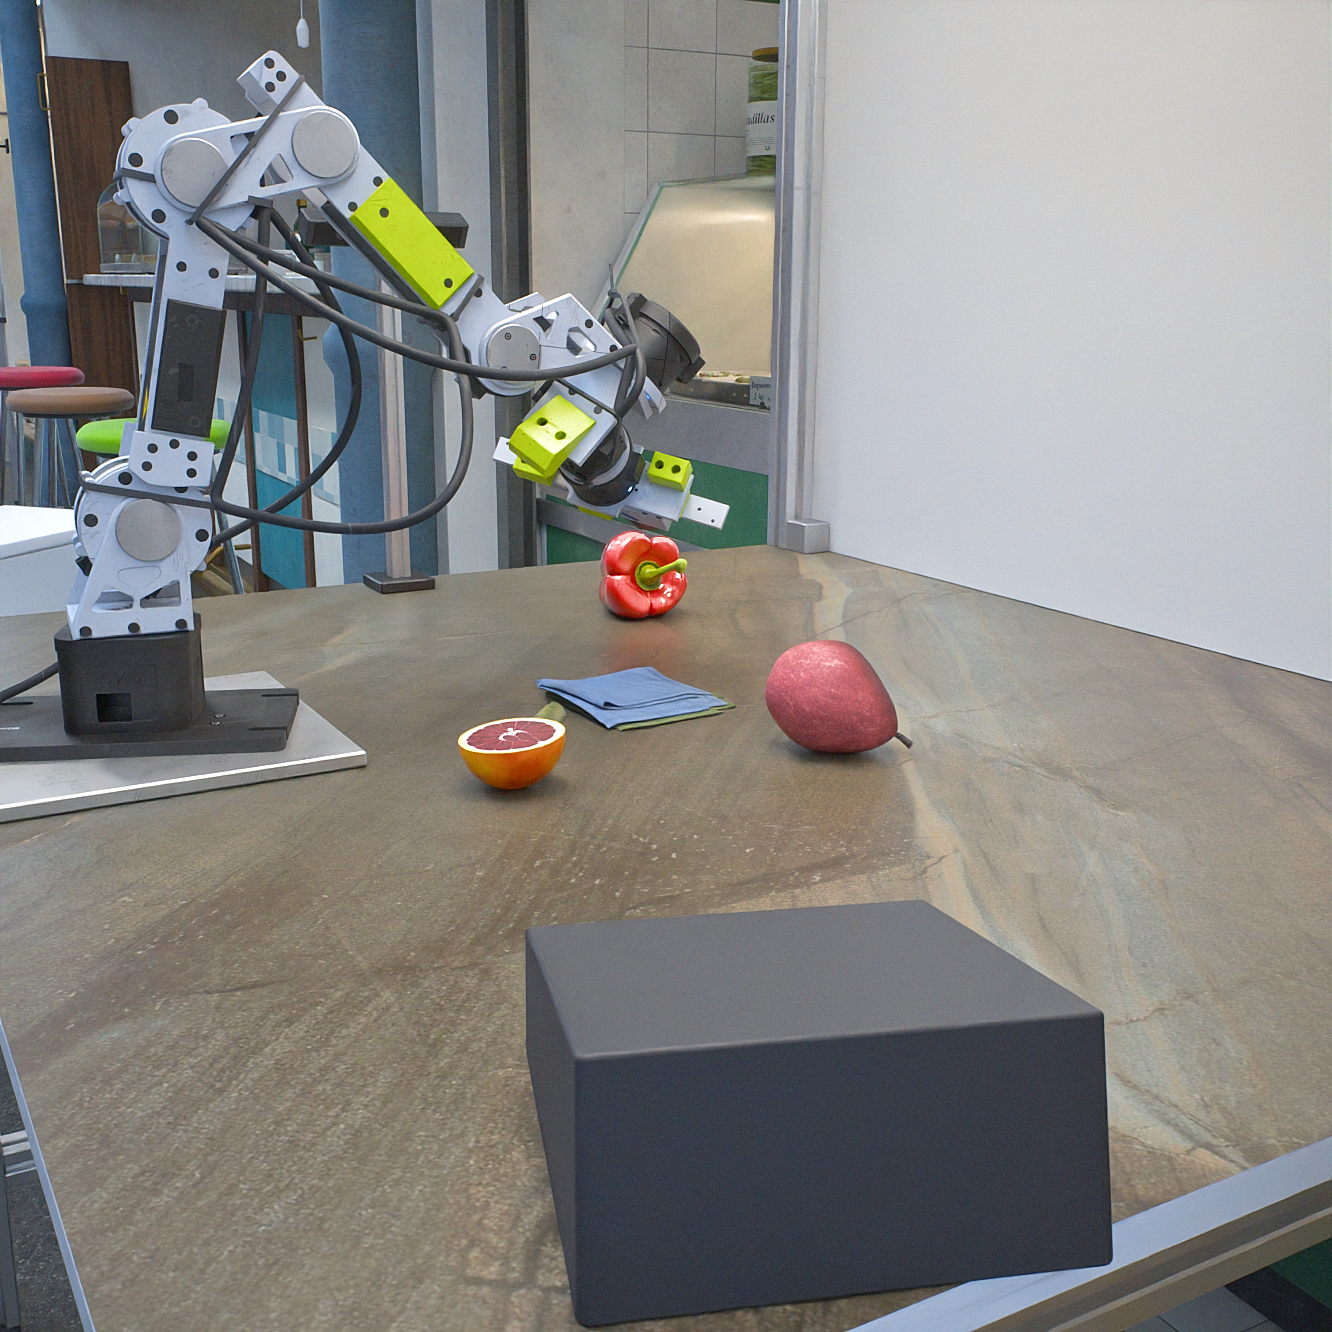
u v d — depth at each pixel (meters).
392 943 0.746
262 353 4.323
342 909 0.786
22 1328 1.599
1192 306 1.320
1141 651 1.344
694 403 2.447
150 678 1.007
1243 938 0.757
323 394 3.839
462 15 2.692
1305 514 1.246
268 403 4.329
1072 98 1.412
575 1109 0.471
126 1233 0.519
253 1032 0.657
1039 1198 0.498
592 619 1.459
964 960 0.566
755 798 0.957
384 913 0.781
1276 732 1.105
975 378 1.571
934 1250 0.492
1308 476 1.239
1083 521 1.462
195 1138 0.577
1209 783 0.991
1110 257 1.394
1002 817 0.926
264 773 0.979
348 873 0.833
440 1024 0.665
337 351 2.726
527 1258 0.507
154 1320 0.476
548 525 2.919
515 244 2.820
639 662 1.296
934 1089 0.490
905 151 1.625
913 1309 0.486
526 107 2.726
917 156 1.609
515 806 0.940
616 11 2.826
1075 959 0.733
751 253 3.008
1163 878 0.833
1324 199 1.197
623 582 1.436
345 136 0.981
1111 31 1.362
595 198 2.889
